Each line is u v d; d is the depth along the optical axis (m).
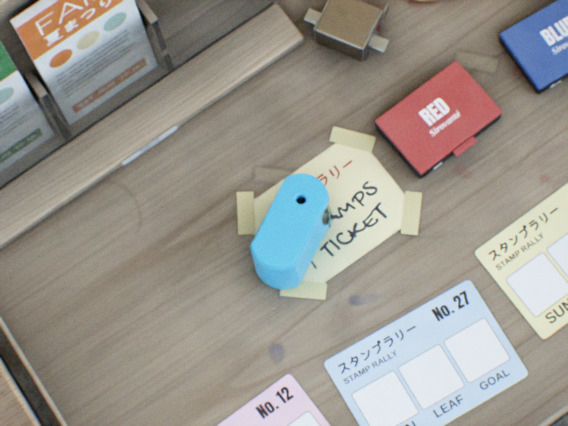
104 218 1.288
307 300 1.251
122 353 1.248
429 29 1.324
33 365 1.250
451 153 1.275
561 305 1.232
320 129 1.300
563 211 1.258
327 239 1.266
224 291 1.259
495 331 1.229
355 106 1.305
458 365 1.222
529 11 1.323
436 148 1.268
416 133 1.274
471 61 1.311
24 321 1.263
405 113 1.280
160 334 1.251
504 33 1.298
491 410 1.209
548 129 1.285
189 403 1.230
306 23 1.334
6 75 1.160
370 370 1.226
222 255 1.269
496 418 1.207
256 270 1.253
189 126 1.310
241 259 1.267
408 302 1.244
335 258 1.260
